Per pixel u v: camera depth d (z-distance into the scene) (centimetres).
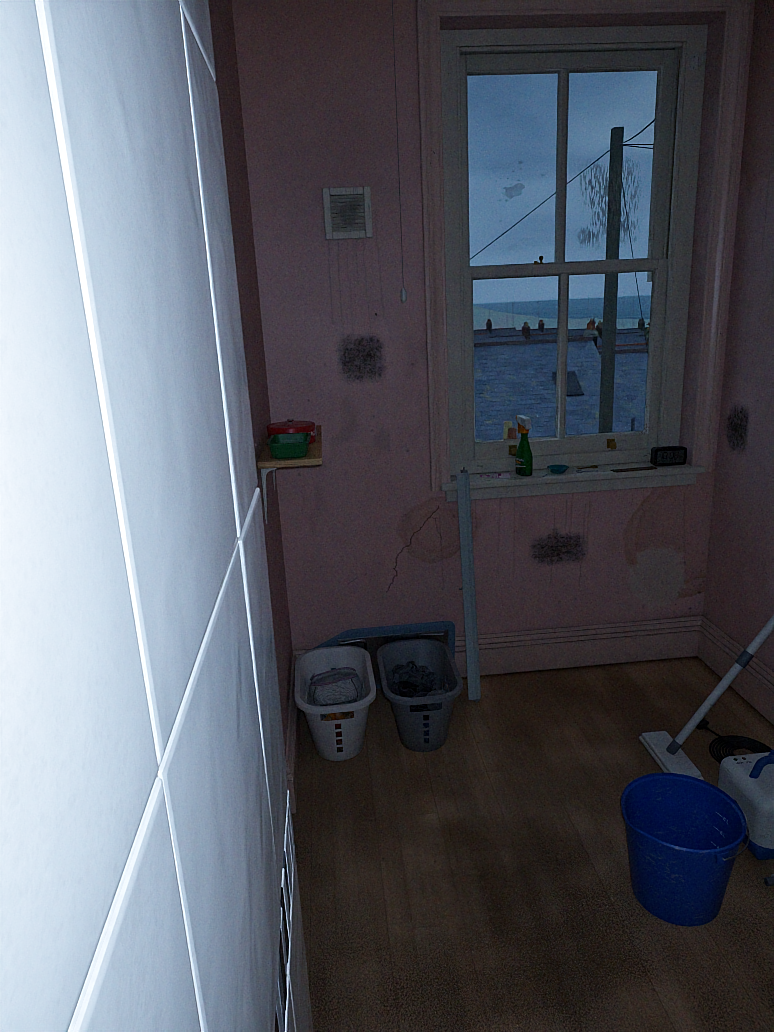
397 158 240.0
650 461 283.7
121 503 17.3
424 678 268.1
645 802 190.7
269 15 225.1
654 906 176.2
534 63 251.8
